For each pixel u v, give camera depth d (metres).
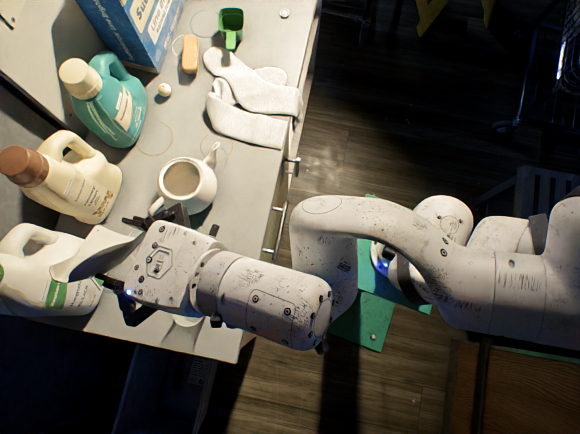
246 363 1.715
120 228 0.924
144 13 0.868
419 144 1.942
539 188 1.443
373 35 2.070
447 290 0.393
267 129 0.972
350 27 2.078
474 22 2.093
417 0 2.053
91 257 0.496
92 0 0.790
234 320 0.422
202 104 0.994
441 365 1.722
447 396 1.671
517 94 2.005
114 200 0.923
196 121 0.984
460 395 1.550
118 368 1.523
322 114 1.970
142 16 0.863
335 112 1.973
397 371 1.715
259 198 0.943
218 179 0.952
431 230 0.411
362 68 2.028
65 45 0.866
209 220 0.930
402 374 1.713
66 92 0.900
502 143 1.947
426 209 0.671
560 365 1.039
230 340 0.873
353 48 2.052
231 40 0.980
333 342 1.738
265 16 1.050
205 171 0.877
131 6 0.813
